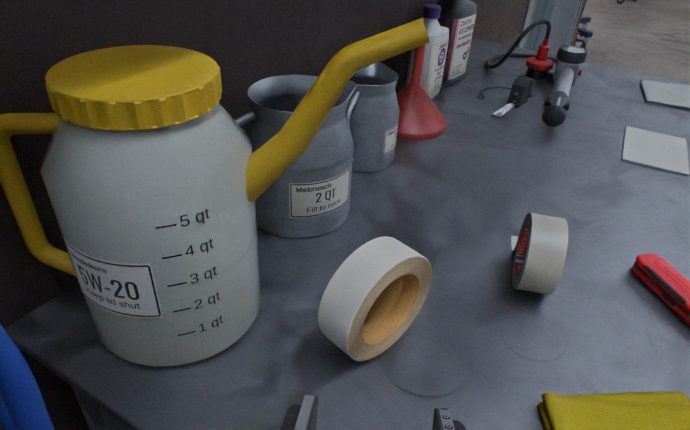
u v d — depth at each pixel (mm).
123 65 392
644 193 776
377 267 434
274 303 548
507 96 1070
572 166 834
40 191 483
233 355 489
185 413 437
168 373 469
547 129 946
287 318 531
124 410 436
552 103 1018
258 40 668
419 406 454
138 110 345
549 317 552
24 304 511
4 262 477
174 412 437
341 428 433
